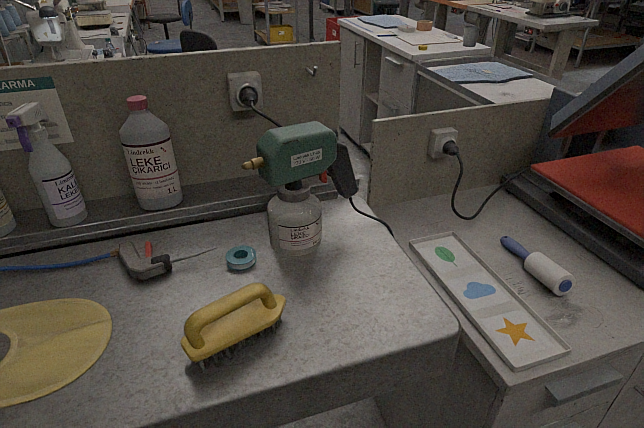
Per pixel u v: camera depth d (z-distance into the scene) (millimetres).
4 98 794
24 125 731
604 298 938
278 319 644
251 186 992
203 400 562
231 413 579
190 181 998
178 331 658
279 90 952
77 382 585
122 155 918
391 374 653
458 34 6718
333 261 794
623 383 967
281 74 935
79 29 3276
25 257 806
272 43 5642
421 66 2163
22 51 2952
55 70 797
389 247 828
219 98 919
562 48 3609
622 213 969
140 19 7849
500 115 1211
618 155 1212
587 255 1060
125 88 851
